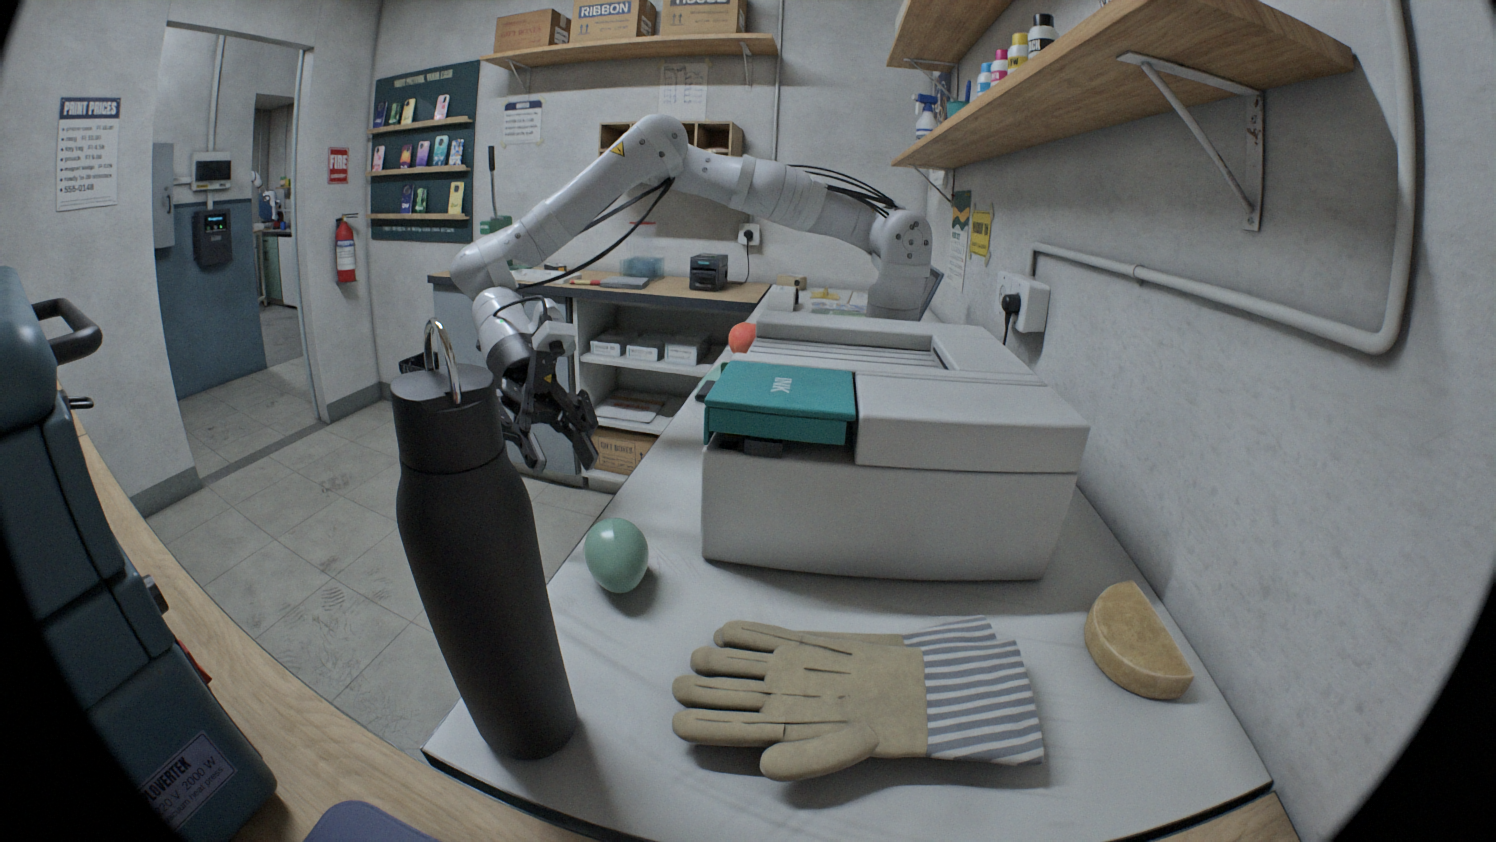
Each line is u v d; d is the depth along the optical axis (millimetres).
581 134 2149
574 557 442
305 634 923
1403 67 116
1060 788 192
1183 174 407
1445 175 102
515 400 497
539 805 189
